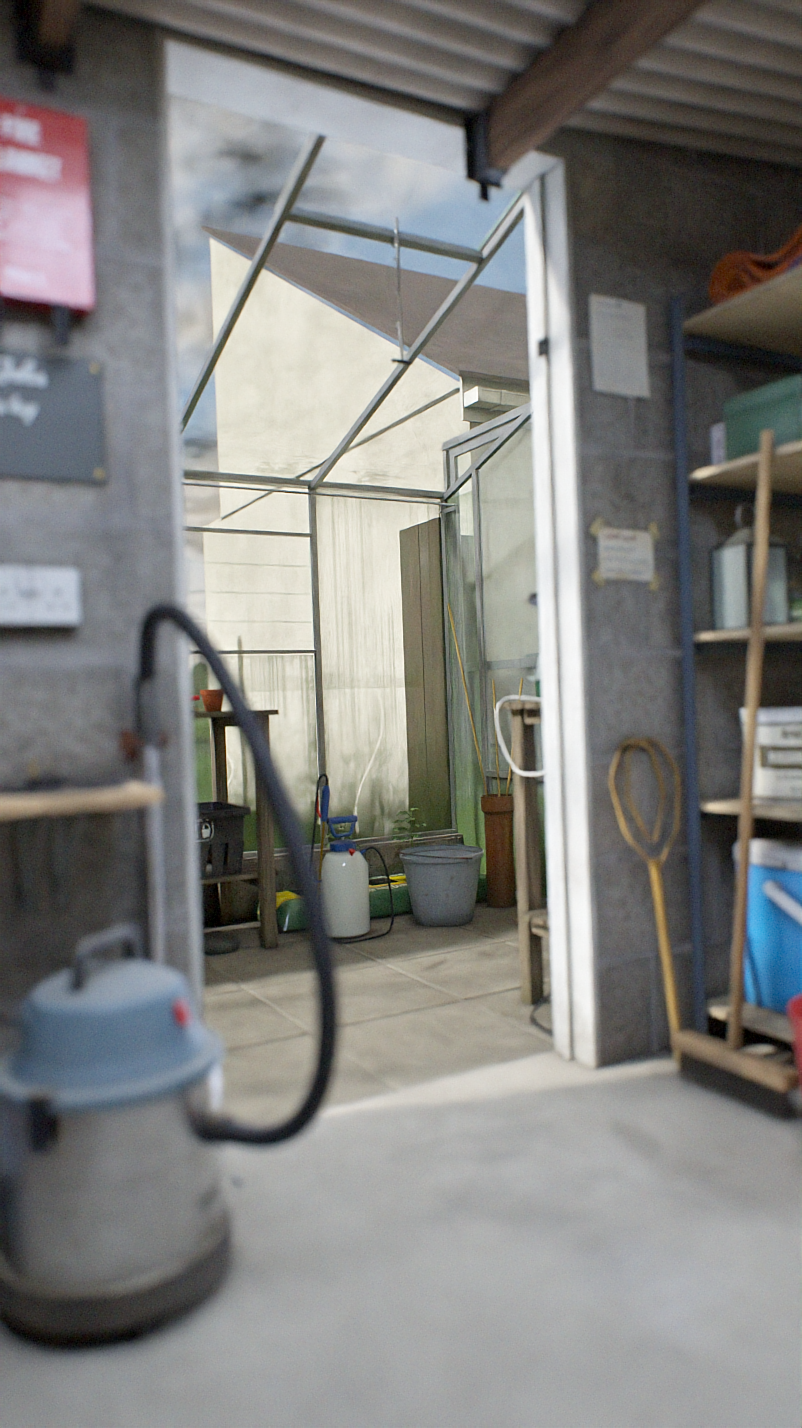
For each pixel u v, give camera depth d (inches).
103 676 63.66
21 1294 49.30
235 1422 43.89
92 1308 48.52
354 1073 84.73
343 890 132.29
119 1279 49.22
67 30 59.16
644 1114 74.32
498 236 109.69
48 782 56.58
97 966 55.73
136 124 65.01
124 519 64.38
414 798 166.44
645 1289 52.56
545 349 85.06
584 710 83.28
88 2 63.56
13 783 60.92
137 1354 48.77
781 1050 86.38
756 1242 56.63
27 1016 51.56
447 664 169.38
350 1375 46.68
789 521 96.28
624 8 62.83
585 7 66.96
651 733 87.03
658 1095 77.72
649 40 62.32
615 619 85.17
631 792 85.90
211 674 54.98
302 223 102.39
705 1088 78.75
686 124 84.52
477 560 160.17
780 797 83.41
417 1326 50.15
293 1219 61.01
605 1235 57.93
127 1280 49.35
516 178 85.34
